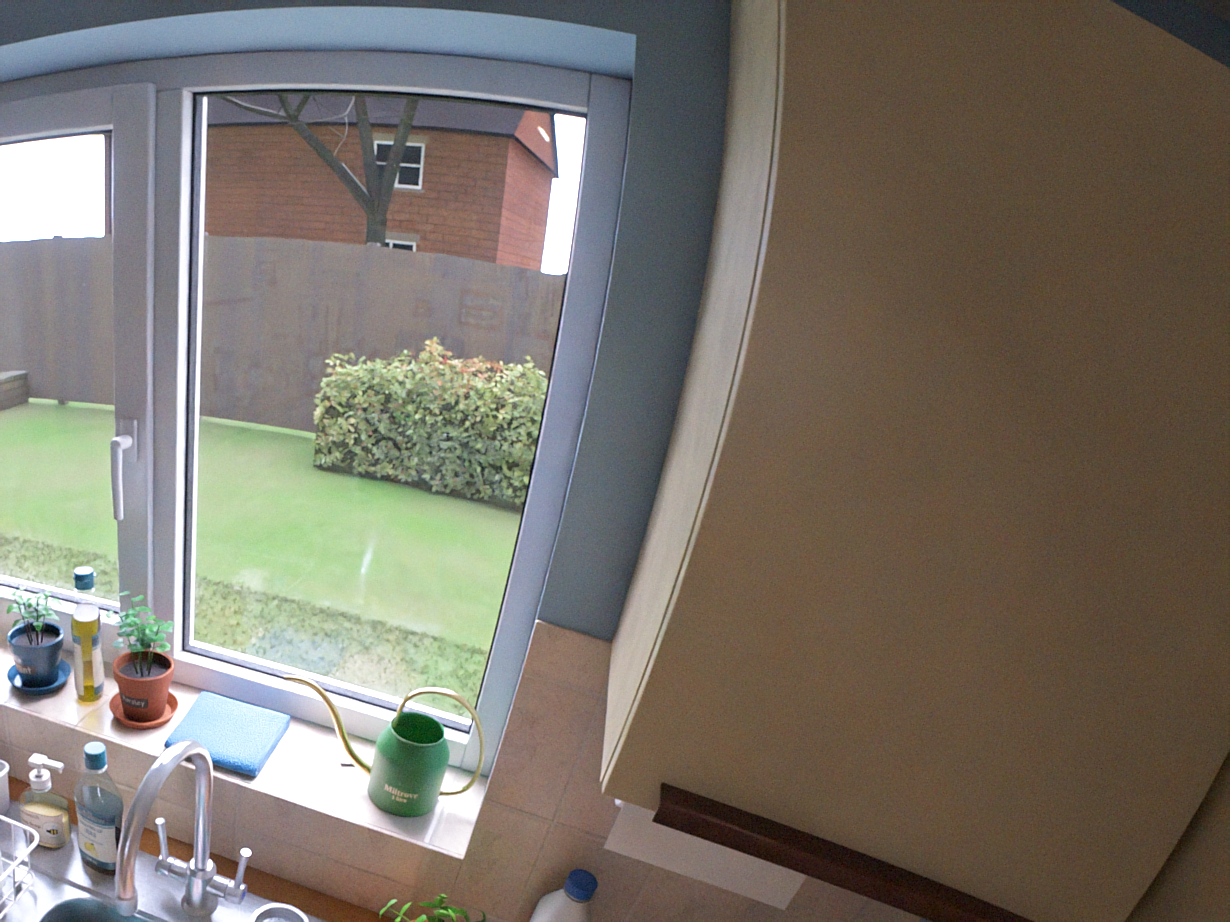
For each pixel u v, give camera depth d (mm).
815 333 333
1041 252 206
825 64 226
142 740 1266
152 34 670
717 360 448
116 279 996
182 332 1038
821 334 332
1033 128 157
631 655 616
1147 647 271
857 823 478
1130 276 163
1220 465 169
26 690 1349
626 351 629
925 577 368
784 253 317
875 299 299
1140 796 313
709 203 505
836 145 256
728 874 715
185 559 1284
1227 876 229
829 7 197
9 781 1436
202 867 1144
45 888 1236
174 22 622
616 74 573
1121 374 205
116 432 1146
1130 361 195
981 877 433
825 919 822
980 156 198
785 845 497
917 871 465
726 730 503
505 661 1087
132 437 1128
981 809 412
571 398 841
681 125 472
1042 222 193
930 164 225
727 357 412
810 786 487
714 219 506
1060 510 284
